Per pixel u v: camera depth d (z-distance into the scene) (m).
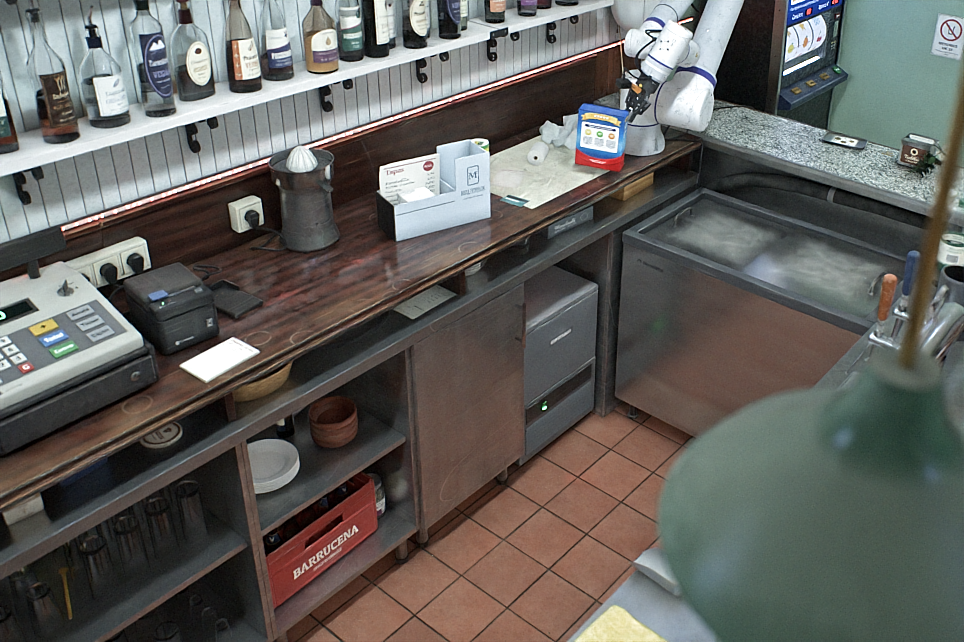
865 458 0.553
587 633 1.828
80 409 2.042
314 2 2.627
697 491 0.609
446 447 2.999
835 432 0.571
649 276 3.429
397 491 3.032
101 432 2.033
